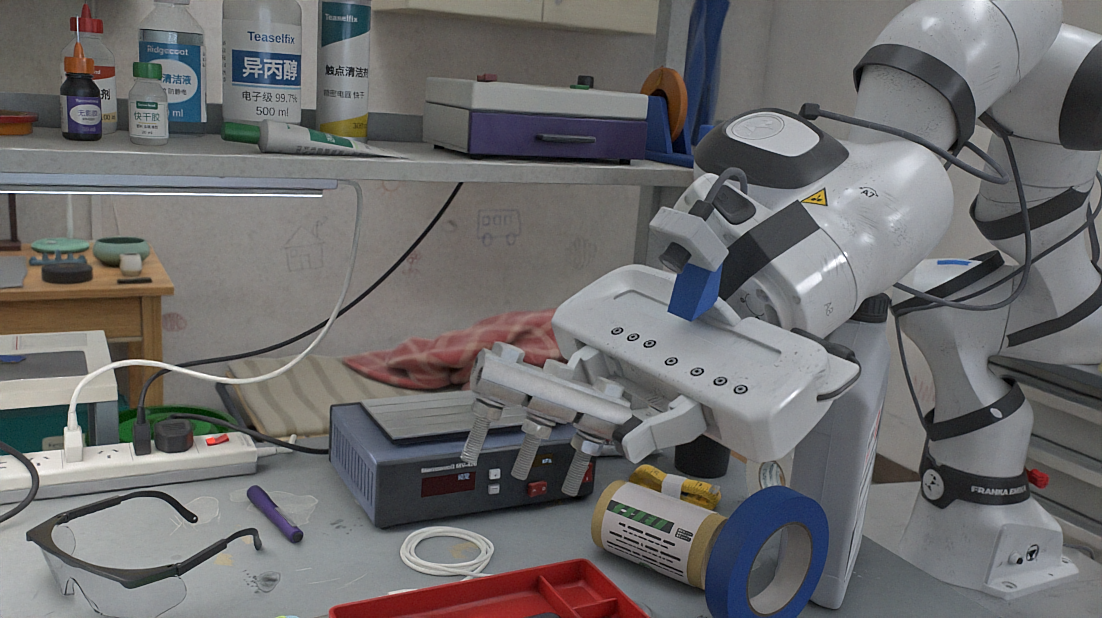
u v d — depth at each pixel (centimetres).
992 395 113.1
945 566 117.2
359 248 296.4
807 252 59.7
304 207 285.2
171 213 268.1
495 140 90.1
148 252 236.0
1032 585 116.3
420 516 91.8
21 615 73.2
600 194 332.5
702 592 84.5
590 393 55.7
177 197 267.8
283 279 287.7
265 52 87.9
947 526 117.2
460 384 281.5
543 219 324.4
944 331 113.1
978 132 274.0
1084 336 107.8
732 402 52.0
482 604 79.2
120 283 216.1
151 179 77.3
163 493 87.5
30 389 97.8
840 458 80.2
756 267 59.6
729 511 101.3
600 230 336.2
